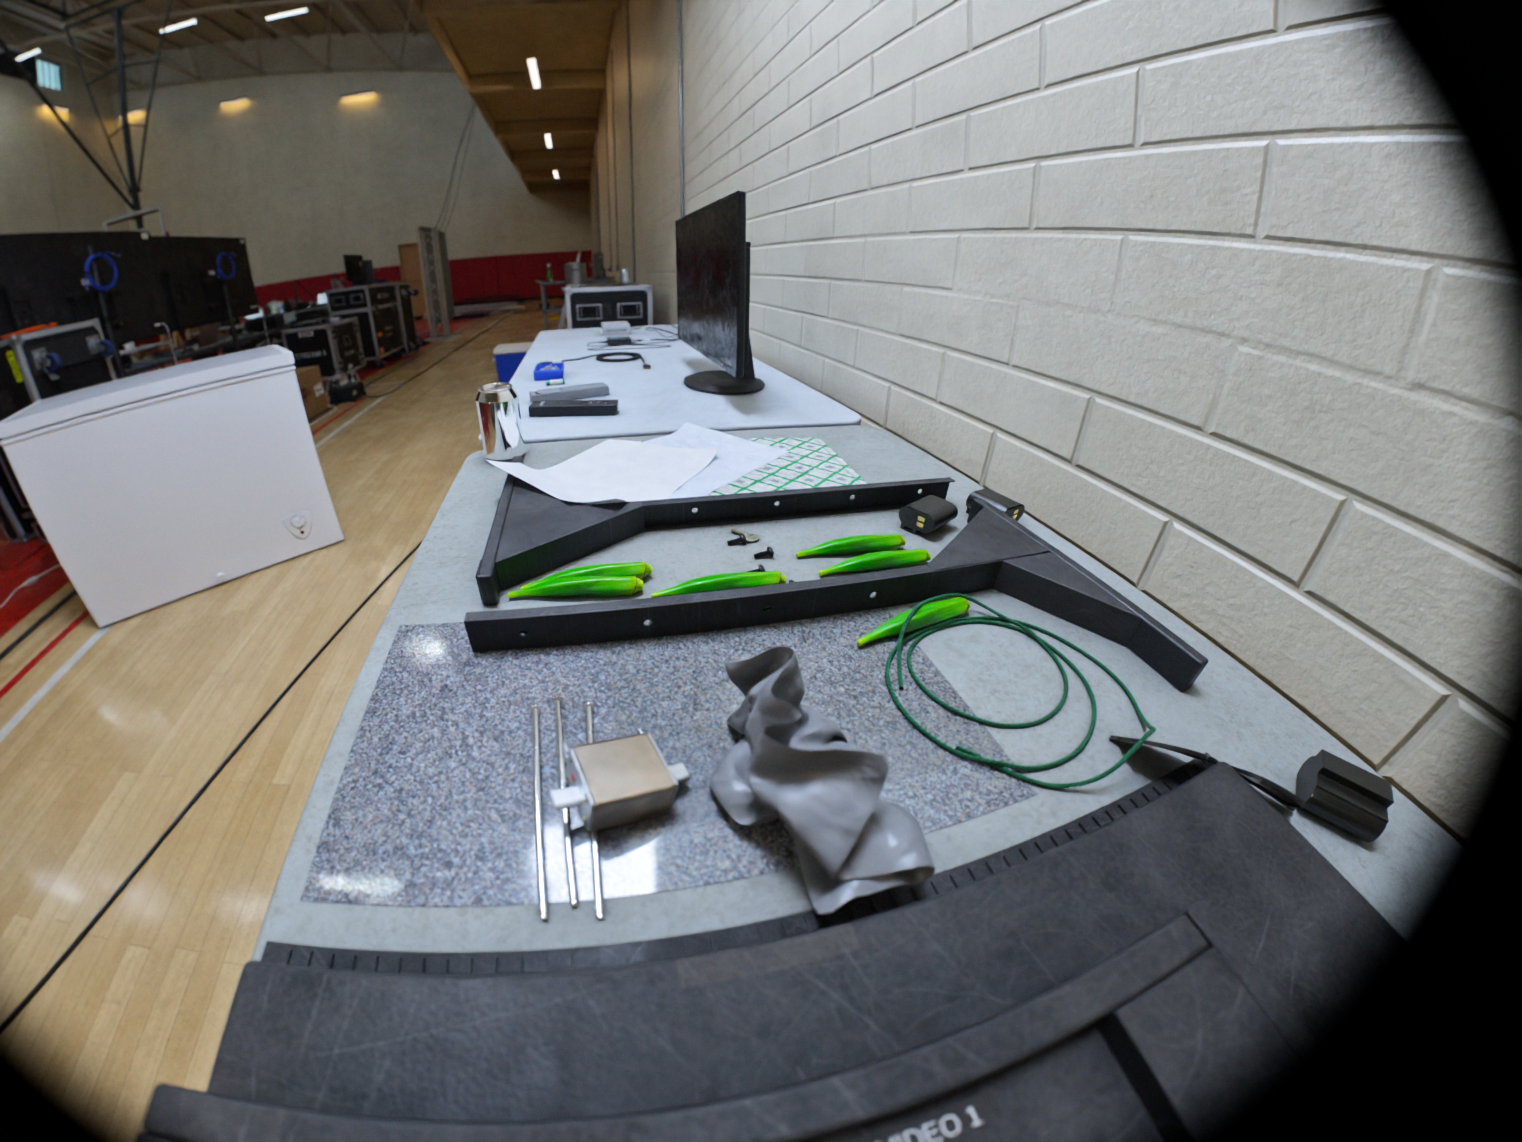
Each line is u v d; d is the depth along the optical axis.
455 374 5.269
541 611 0.399
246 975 0.142
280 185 15.690
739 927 0.204
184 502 1.494
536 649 0.406
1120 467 0.489
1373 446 0.225
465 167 16.733
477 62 6.135
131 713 1.048
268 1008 0.131
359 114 15.081
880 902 0.207
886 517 0.606
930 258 0.785
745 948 0.176
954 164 0.672
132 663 1.226
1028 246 0.574
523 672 0.381
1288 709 0.260
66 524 1.210
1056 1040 0.096
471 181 17.014
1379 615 0.220
